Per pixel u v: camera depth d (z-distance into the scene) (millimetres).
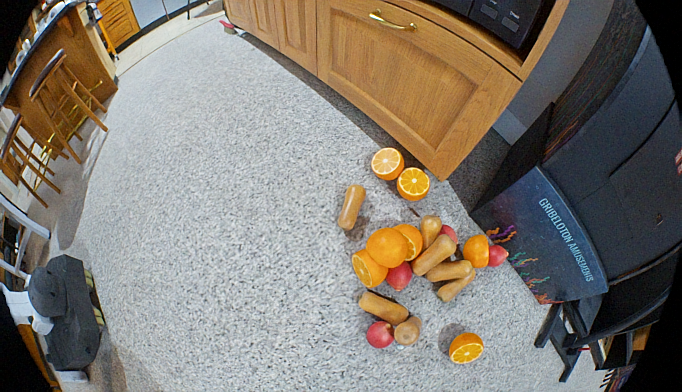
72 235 479
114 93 950
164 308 452
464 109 379
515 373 361
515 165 519
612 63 110
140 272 489
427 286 535
